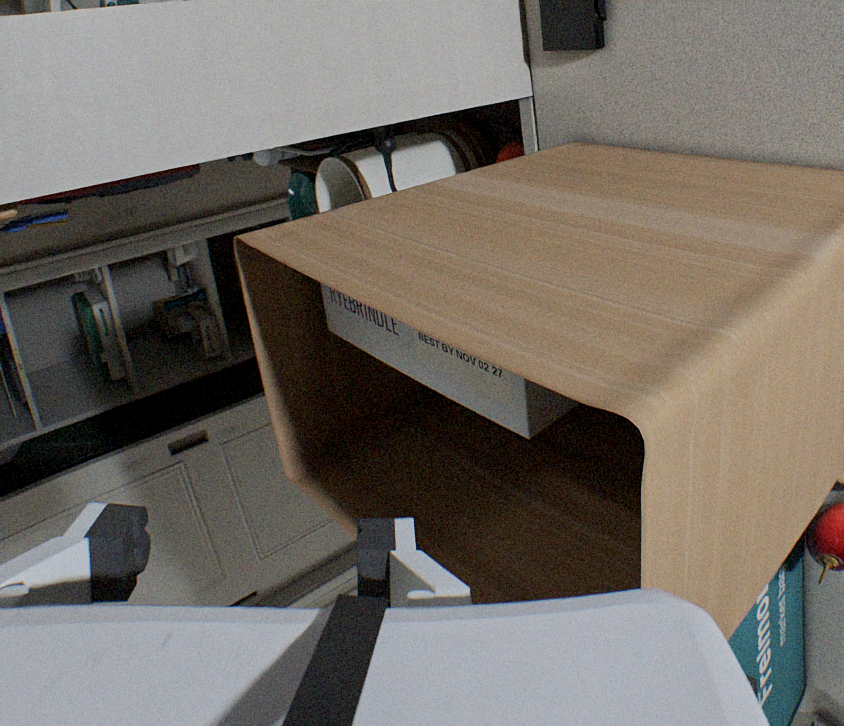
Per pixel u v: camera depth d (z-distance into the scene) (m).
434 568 0.135
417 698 0.089
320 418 0.450
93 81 0.371
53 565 0.117
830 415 0.349
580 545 0.359
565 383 0.220
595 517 0.383
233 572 1.801
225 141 0.439
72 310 2.118
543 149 0.663
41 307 2.035
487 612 0.112
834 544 0.441
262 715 0.082
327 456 0.452
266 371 0.418
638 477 0.419
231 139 0.442
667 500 0.210
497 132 0.882
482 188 0.485
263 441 1.916
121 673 0.086
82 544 0.124
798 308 0.281
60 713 0.079
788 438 0.297
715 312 0.264
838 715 0.515
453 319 0.275
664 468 0.206
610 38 0.586
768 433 0.275
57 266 1.457
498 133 0.881
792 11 0.470
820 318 0.311
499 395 0.317
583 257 0.338
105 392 1.858
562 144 0.620
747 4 0.493
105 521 0.133
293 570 1.997
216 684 0.086
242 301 2.532
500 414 0.320
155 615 0.098
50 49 0.350
